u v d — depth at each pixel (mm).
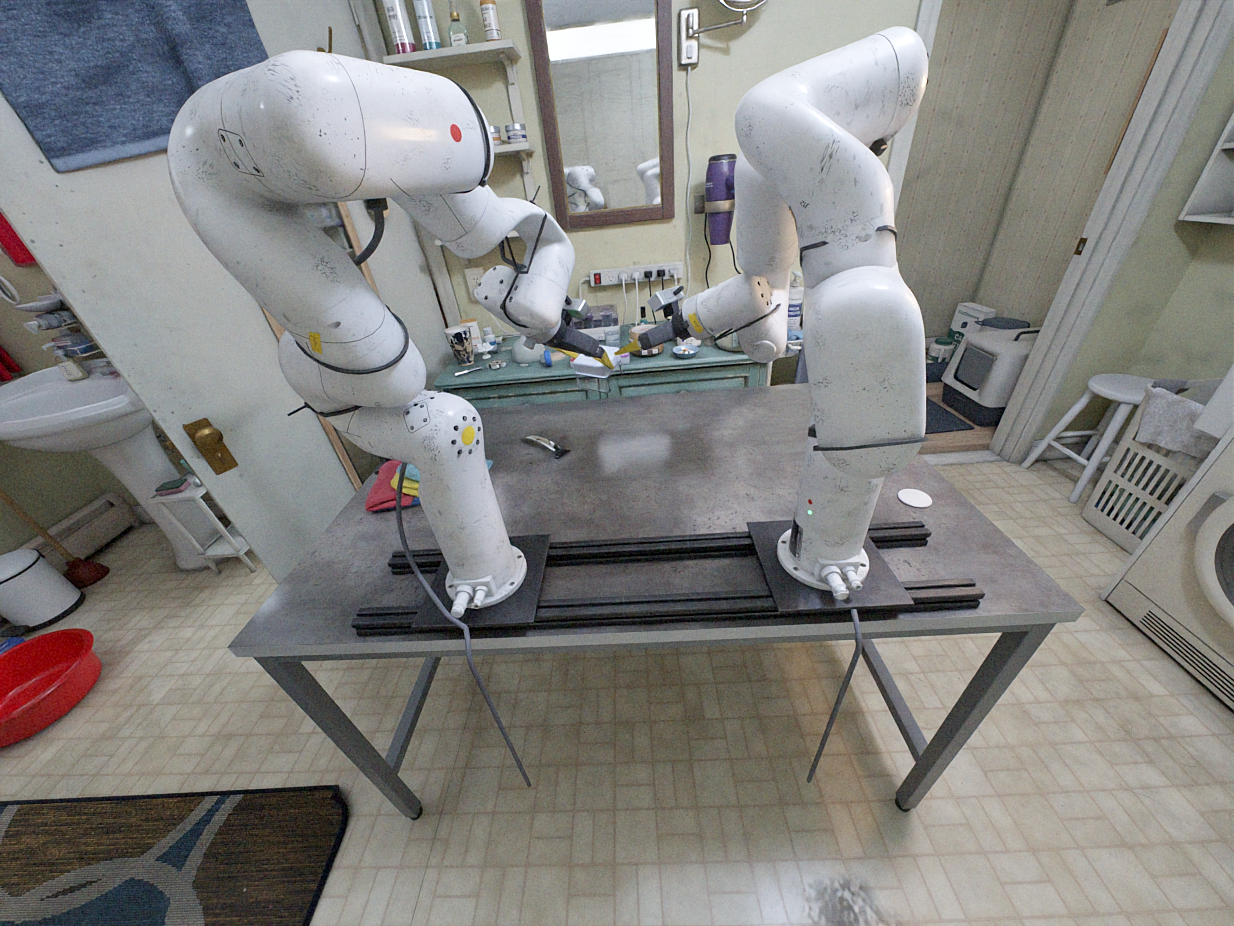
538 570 679
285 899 950
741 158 516
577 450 1045
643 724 1207
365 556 797
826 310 373
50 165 840
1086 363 1767
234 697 1387
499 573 632
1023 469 1976
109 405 1442
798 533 606
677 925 872
